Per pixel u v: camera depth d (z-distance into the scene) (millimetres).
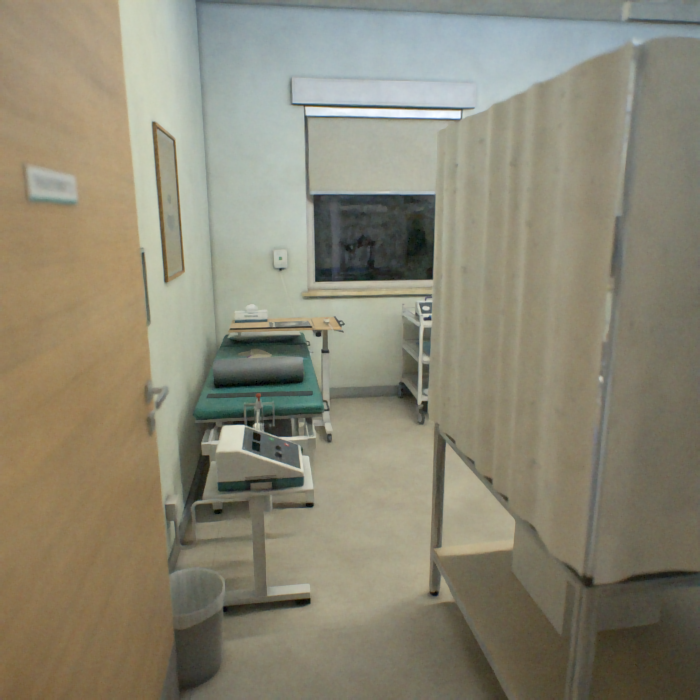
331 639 2081
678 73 936
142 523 1386
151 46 2438
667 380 1079
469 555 2211
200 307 3737
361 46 4278
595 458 1123
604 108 1023
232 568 2506
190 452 3119
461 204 1708
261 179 4397
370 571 2482
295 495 3168
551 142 1209
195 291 3529
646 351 1044
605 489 1104
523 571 2018
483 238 1596
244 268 4536
